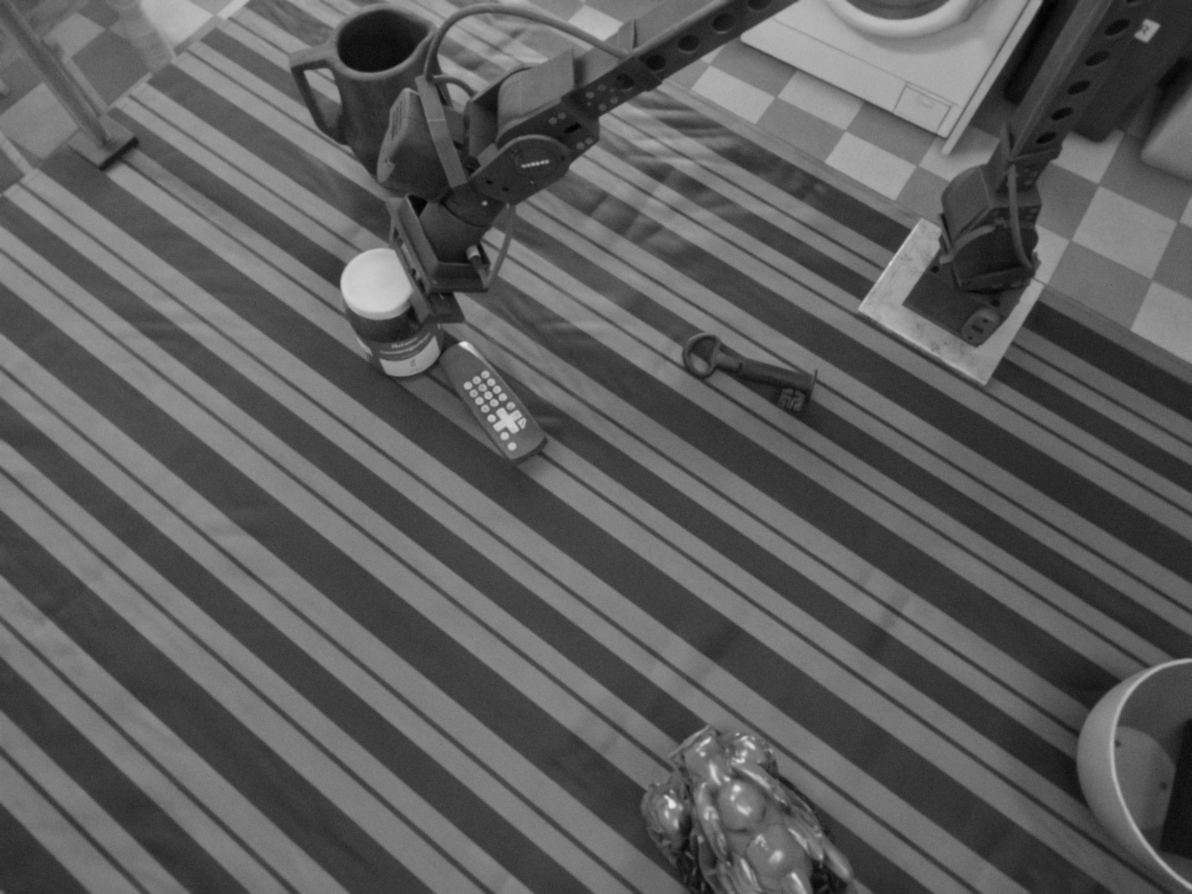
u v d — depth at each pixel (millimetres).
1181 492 841
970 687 762
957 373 889
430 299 732
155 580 791
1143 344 908
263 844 703
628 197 978
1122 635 783
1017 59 2144
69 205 962
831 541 815
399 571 797
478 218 700
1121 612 791
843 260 947
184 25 2151
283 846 703
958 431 864
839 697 757
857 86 2043
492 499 827
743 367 867
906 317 905
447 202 694
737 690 758
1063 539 819
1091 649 777
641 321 911
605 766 731
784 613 787
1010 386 886
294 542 807
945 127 1993
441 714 746
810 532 818
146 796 716
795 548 812
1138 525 826
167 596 785
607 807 718
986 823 717
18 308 907
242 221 957
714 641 775
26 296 913
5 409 859
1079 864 706
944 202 788
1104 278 1880
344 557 802
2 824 706
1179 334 1825
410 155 628
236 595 786
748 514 825
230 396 868
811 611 788
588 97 595
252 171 985
